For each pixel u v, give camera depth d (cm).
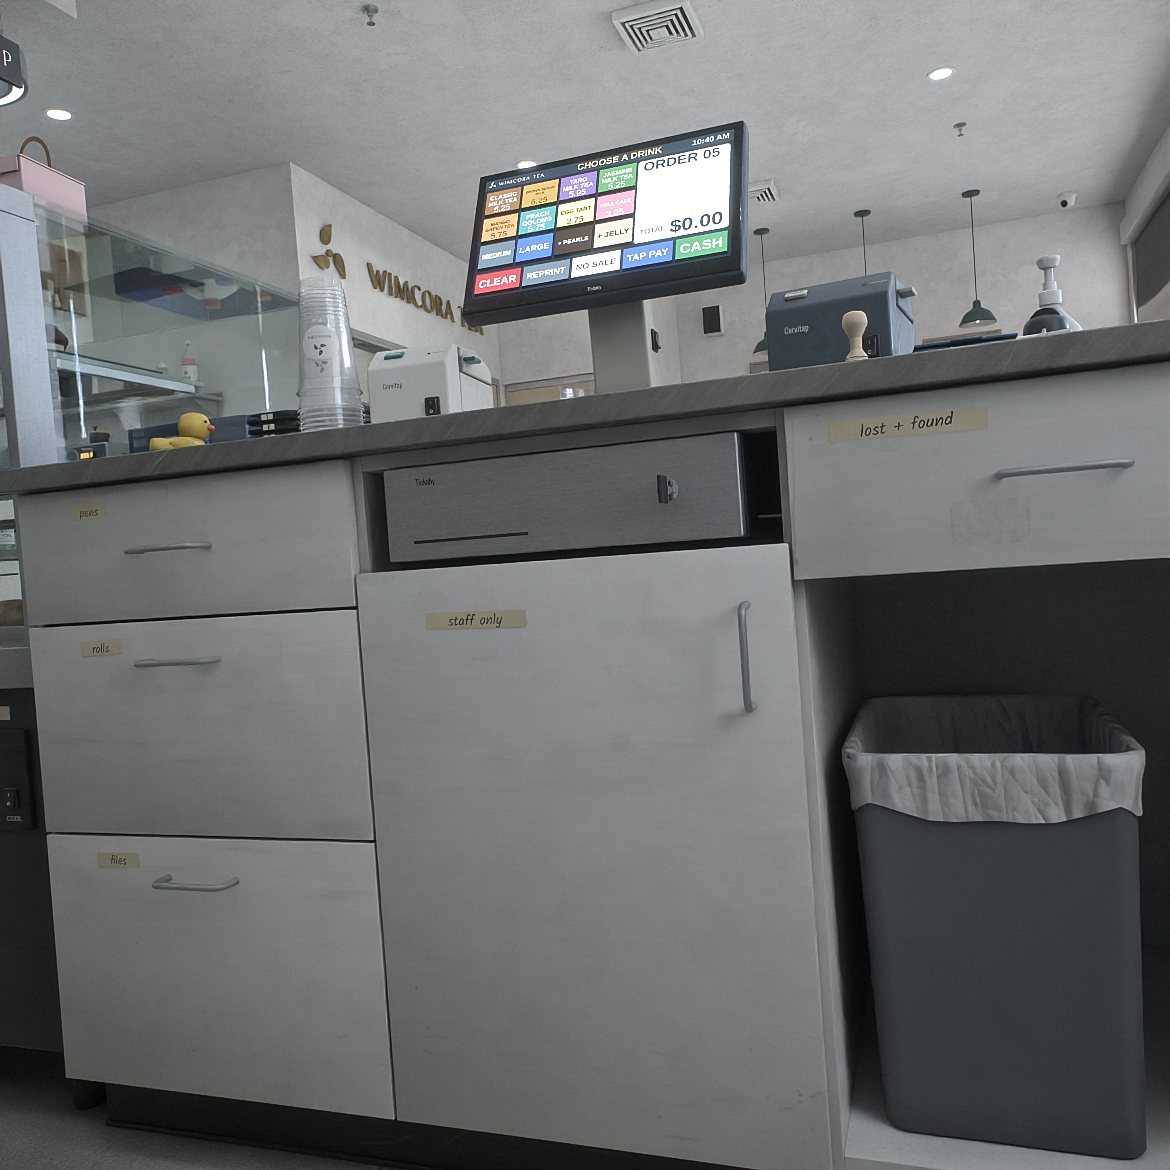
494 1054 112.8
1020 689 151.0
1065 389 90.2
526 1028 111.4
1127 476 89.0
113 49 409.2
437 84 456.0
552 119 500.2
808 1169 101.7
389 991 117.0
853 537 97.0
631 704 105.3
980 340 94.8
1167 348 85.7
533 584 108.3
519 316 130.7
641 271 124.2
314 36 409.0
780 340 120.1
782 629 99.7
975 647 152.8
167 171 531.0
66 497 129.2
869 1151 102.8
